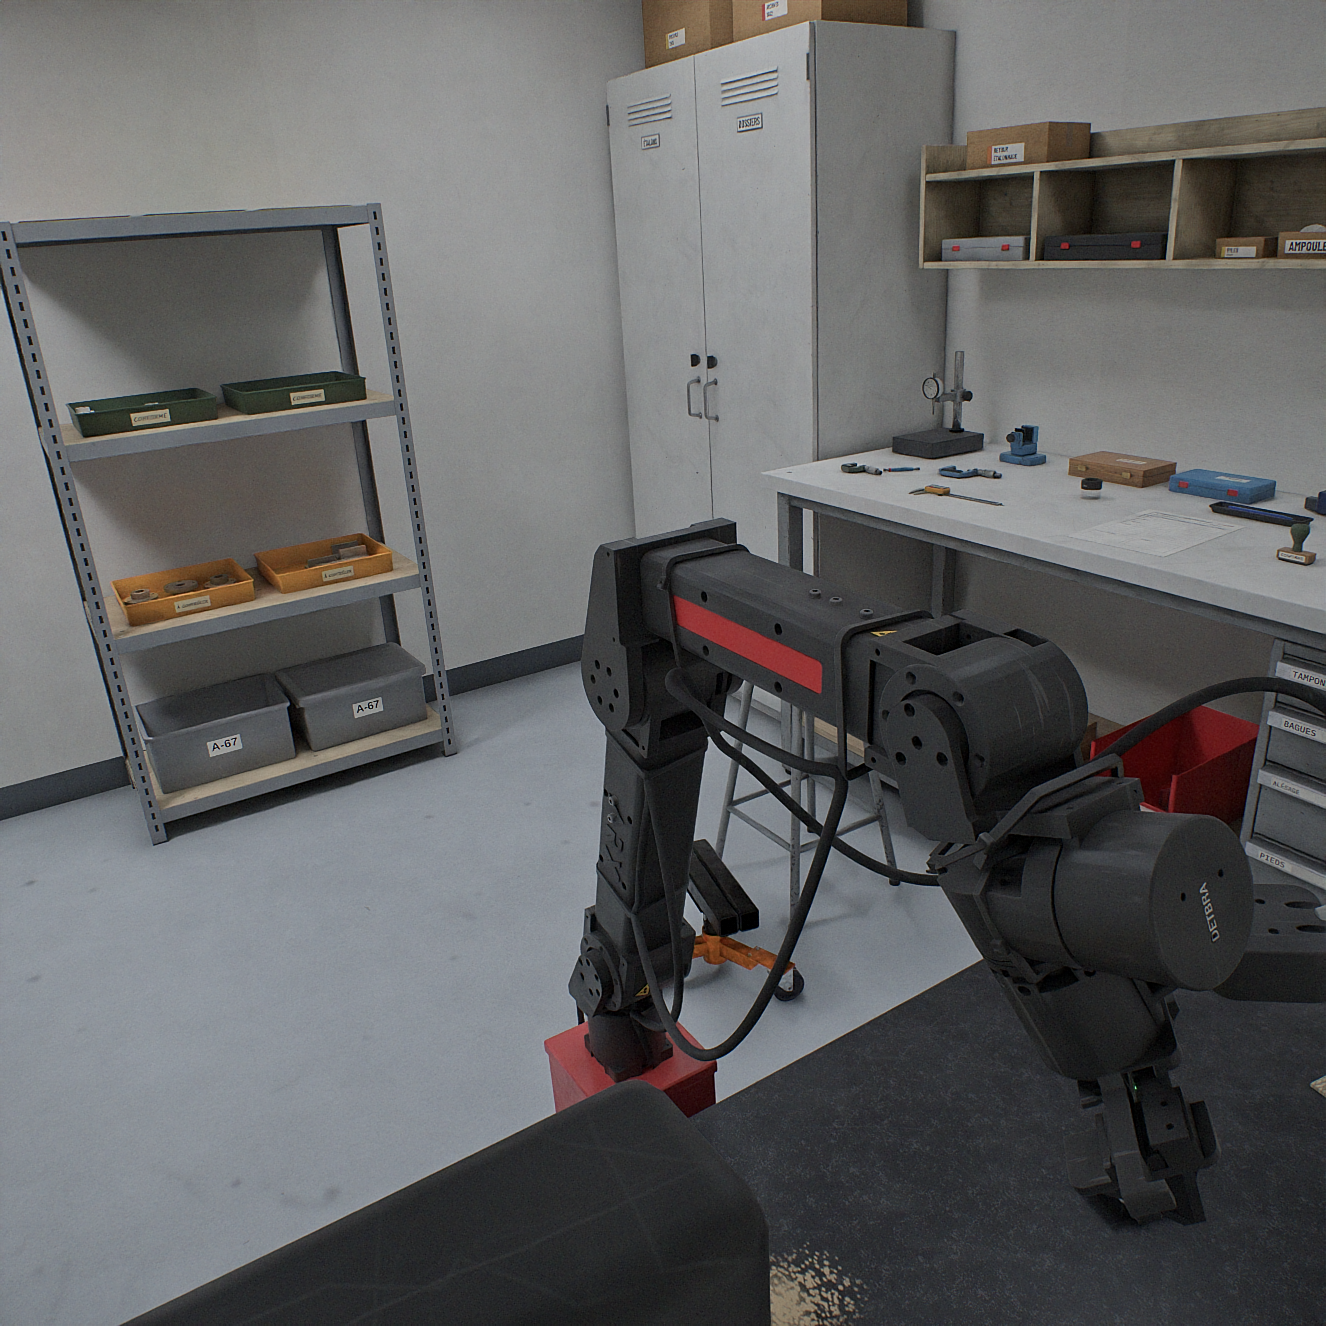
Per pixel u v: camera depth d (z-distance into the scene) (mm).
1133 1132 416
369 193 3147
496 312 3465
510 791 3093
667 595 576
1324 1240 618
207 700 3229
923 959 2284
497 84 3255
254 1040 2156
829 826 482
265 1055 2113
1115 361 2629
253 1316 56
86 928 2554
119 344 2908
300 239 3082
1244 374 2364
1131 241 2292
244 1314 56
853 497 2518
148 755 3129
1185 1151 412
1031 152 2464
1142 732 436
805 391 2884
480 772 3215
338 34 2976
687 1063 839
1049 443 2858
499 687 3826
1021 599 3074
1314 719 1728
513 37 3239
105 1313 1592
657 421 3557
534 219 3443
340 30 2976
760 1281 63
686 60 2959
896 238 2864
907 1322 589
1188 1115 422
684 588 564
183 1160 1869
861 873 2603
